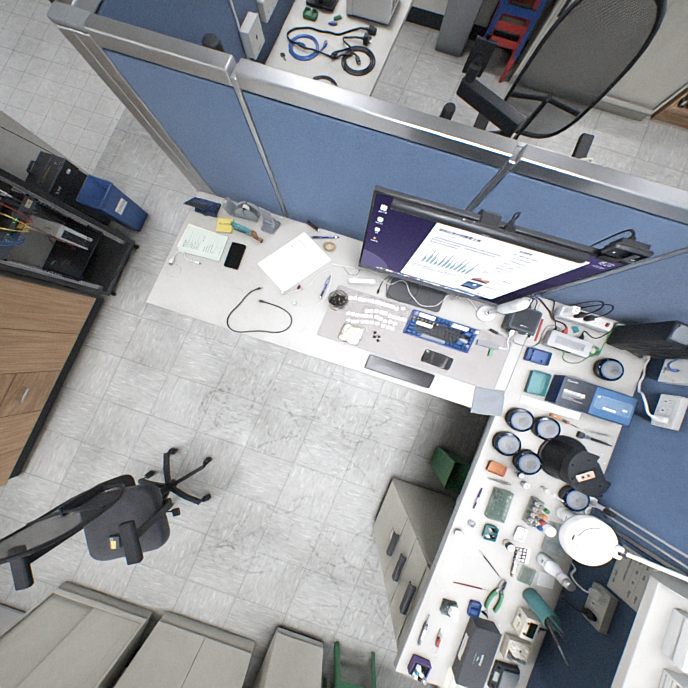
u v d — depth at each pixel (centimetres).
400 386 161.6
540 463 84.1
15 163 130.6
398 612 96.1
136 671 125.1
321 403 161.2
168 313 164.9
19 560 93.8
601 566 78.8
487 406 87.5
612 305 78.7
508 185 51.2
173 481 147.8
